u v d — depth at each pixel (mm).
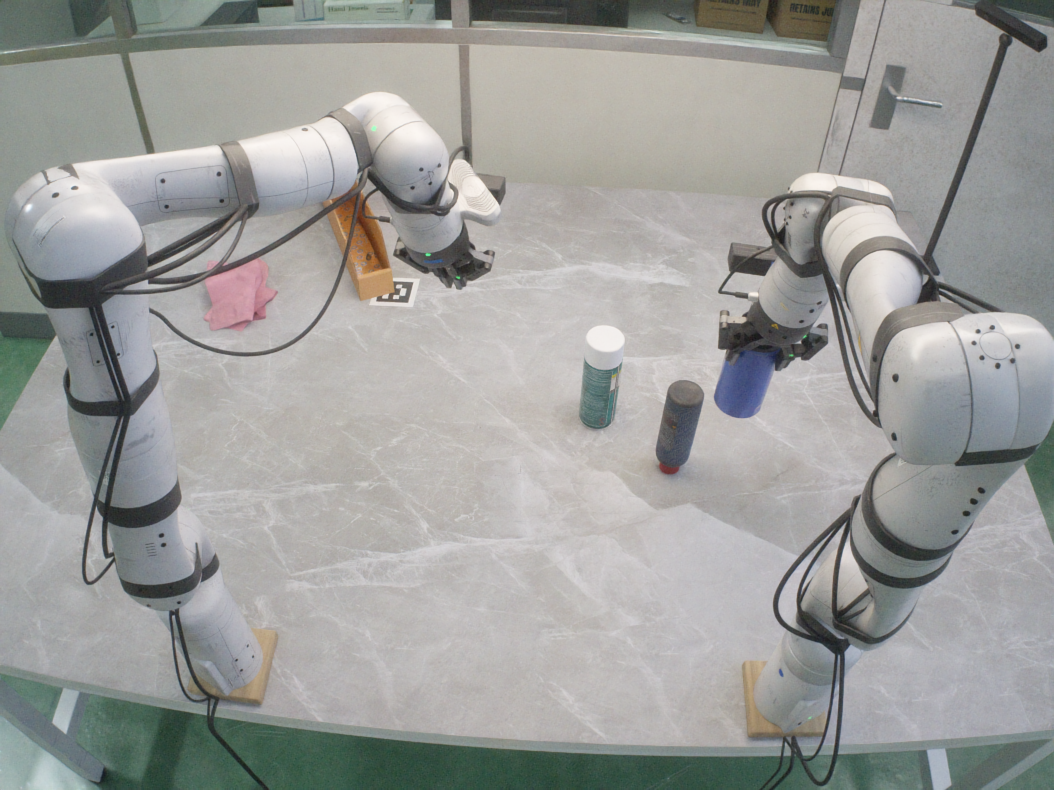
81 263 504
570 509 1261
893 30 1642
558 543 1217
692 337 1537
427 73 1832
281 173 631
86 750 1631
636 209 1830
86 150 2024
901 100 1706
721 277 1666
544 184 1895
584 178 2016
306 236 1743
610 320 1565
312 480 1288
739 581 1173
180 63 1830
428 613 1131
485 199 884
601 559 1199
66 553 1169
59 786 1561
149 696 1022
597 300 1605
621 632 1116
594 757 1695
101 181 550
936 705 1026
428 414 1391
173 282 613
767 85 1783
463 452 1335
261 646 1065
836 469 1320
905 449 458
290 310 1573
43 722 1367
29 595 1111
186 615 878
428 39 1768
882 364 477
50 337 2578
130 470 661
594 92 1840
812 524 1244
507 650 1094
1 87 1872
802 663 880
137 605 1115
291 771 1646
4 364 2498
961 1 1575
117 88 1882
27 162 2055
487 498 1272
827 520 1249
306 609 1128
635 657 1089
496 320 1559
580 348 1510
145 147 2015
